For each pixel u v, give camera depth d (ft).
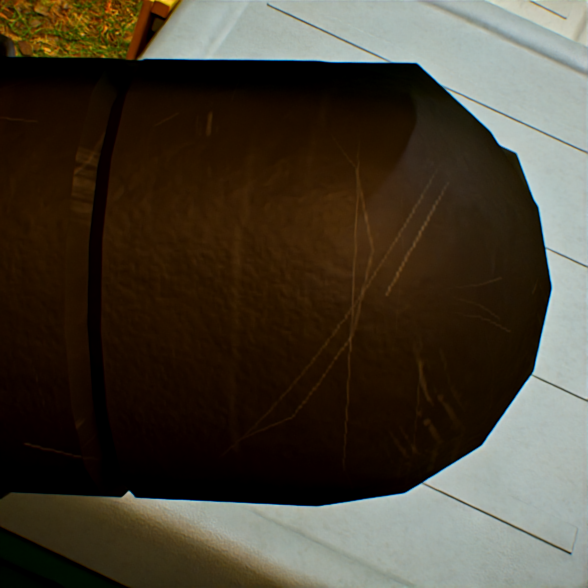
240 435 0.276
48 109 0.282
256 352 0.268
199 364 0.270
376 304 0.266
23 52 5.964
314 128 0.274
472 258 0.273
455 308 0.272
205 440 0.278
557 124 3.907
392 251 0.266
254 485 0.287
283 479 0.283
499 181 0.283
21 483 0.297
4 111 0.283
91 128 0.280
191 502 2.784
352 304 0.266
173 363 0.271
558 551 2.990
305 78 0.284
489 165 0.282
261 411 0.272
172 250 0.268
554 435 3.191
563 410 3.247
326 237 0.266
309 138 0.273
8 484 0.298
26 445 0.285
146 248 0.269
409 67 0.298
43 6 6.191
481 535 2.960
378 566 2.841
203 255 0.268
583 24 5.317
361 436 0.276
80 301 0.273
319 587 2.750
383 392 0.271
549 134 3.870
